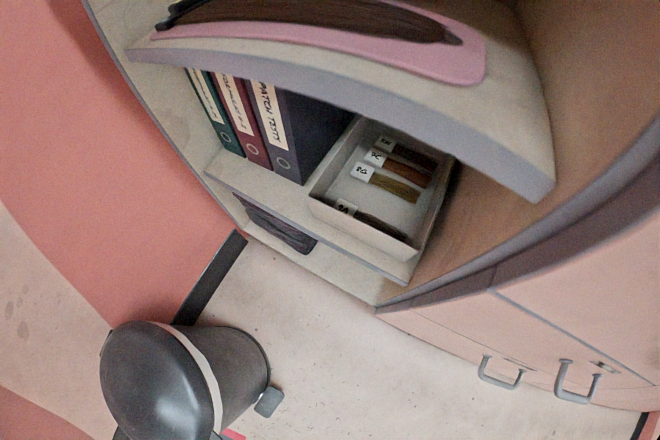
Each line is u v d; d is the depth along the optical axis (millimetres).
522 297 103
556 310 90
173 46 134
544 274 78
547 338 124
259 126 281
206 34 128
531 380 331
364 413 511
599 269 51
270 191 365
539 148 82
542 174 76
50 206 172
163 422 206
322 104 288
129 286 360
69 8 76
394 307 360
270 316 632
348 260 573
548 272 75
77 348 247
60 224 194
